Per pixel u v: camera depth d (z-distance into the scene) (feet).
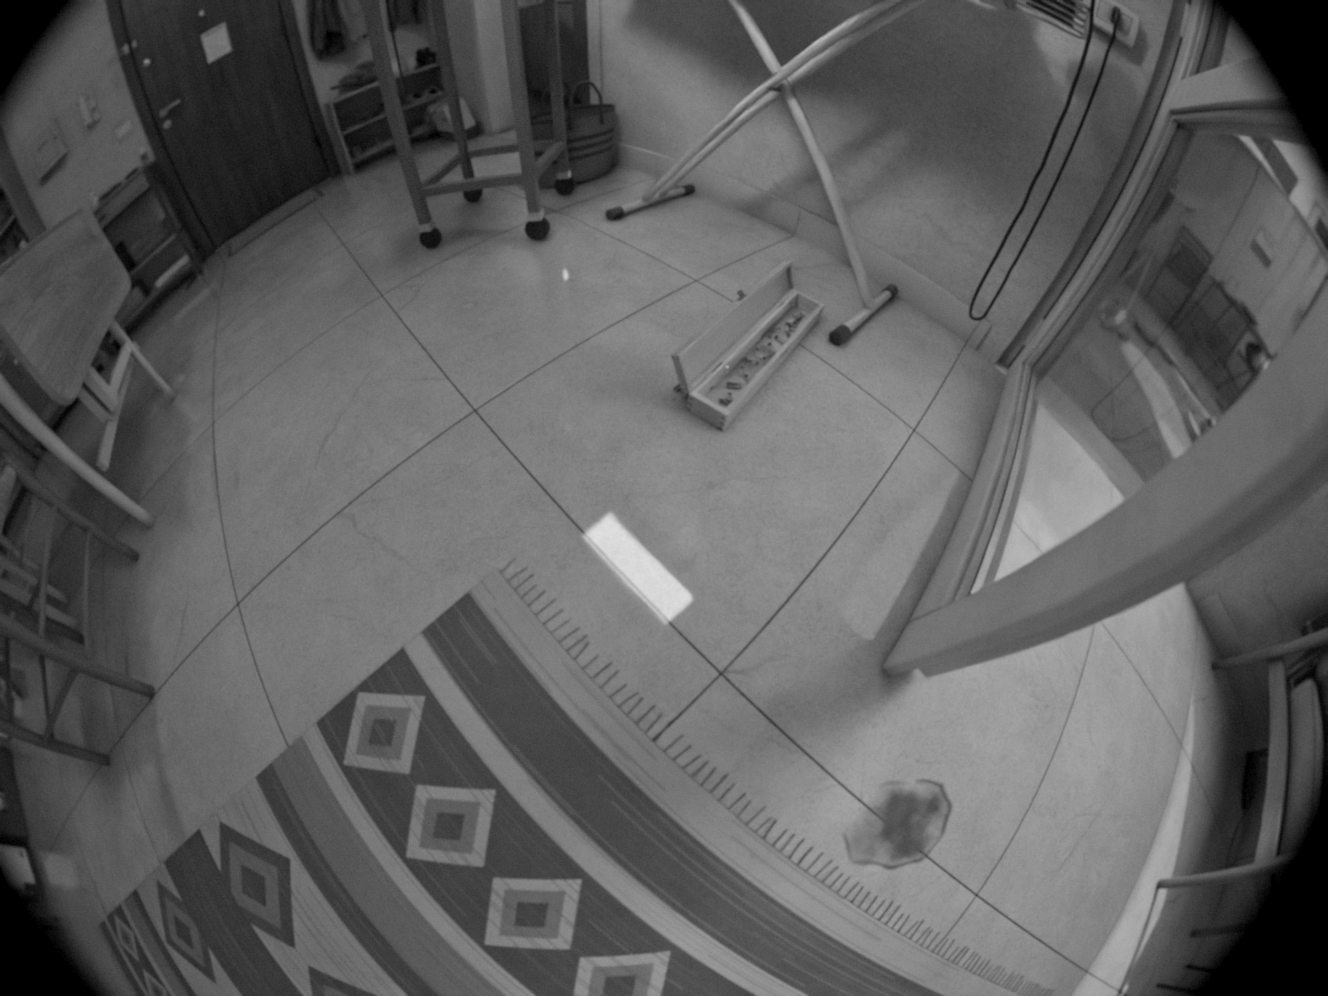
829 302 3.025
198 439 2.319
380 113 5.267
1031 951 0.621
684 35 2.662
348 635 1.690
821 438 2.319
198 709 1.326
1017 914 0.822
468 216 3.841
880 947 0.926
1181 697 1.173
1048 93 1.064
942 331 2.966
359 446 2.260
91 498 1.956
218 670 1.476
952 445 2.329
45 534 1.608
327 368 2.638
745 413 2.396
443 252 3.423
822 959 0.941
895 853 1.198
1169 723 1.111
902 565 1.923
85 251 0.961
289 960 0.657
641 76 3.362
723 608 1.831
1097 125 0.926
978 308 2.648
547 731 1.535
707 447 2.269
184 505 1.998
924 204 2.461
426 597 1.818
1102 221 1.377
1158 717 1.176
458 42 4.506
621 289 3.003
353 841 1.167
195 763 1.149
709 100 3.131
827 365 2.635
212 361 2.849
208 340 3.073
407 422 2.349
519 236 3.505
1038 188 1.623
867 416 2.418
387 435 2.300
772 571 1.919
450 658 1.669
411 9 3.869
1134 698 1.317
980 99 1.501
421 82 5.594
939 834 1.211
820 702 1.604
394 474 2.160
